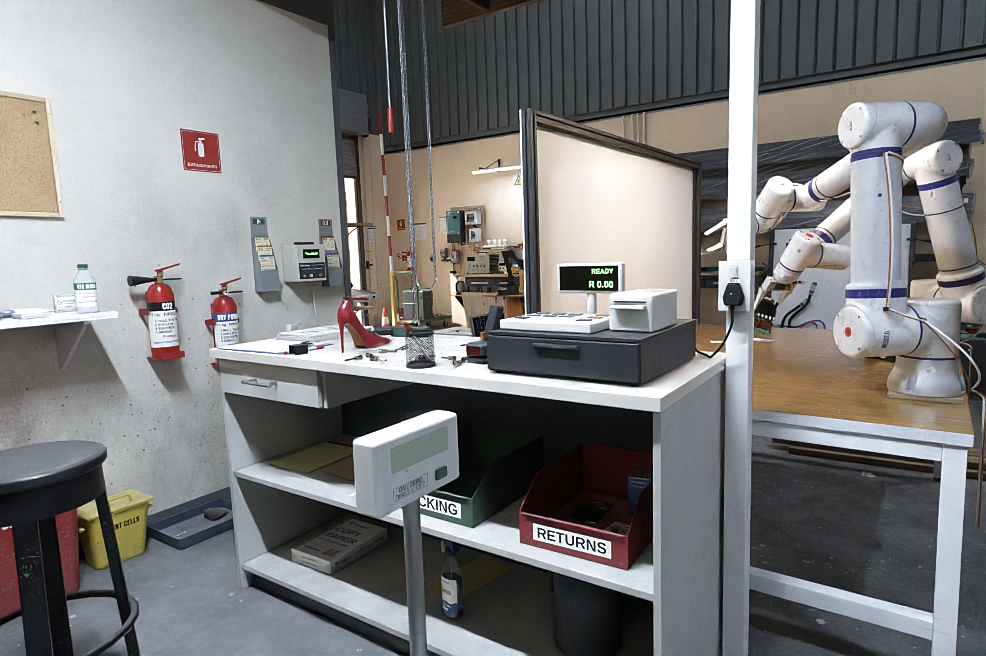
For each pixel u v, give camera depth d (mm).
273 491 2394
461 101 9768
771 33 7212
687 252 3640
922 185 2446
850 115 1821
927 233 6610
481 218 9759
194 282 2945
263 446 2348
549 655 1722
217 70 2998
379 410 2534
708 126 7723
